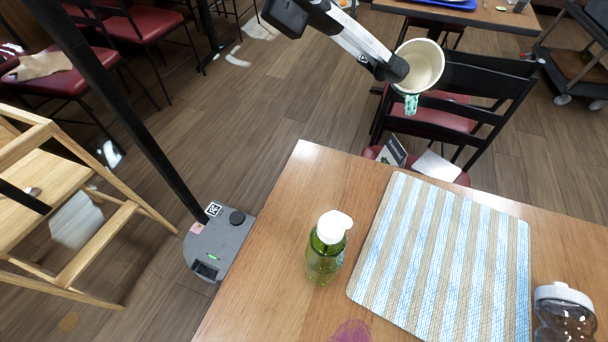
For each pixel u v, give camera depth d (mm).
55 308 1056
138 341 994
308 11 304
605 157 1632
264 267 462
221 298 430
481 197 562
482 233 506
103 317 1041
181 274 1148
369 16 2844
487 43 2521
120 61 1444
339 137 1691
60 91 1191
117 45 2350
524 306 428
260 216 523
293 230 506
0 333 1001
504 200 559
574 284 455
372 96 1966
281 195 555
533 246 497
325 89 2008
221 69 2147
